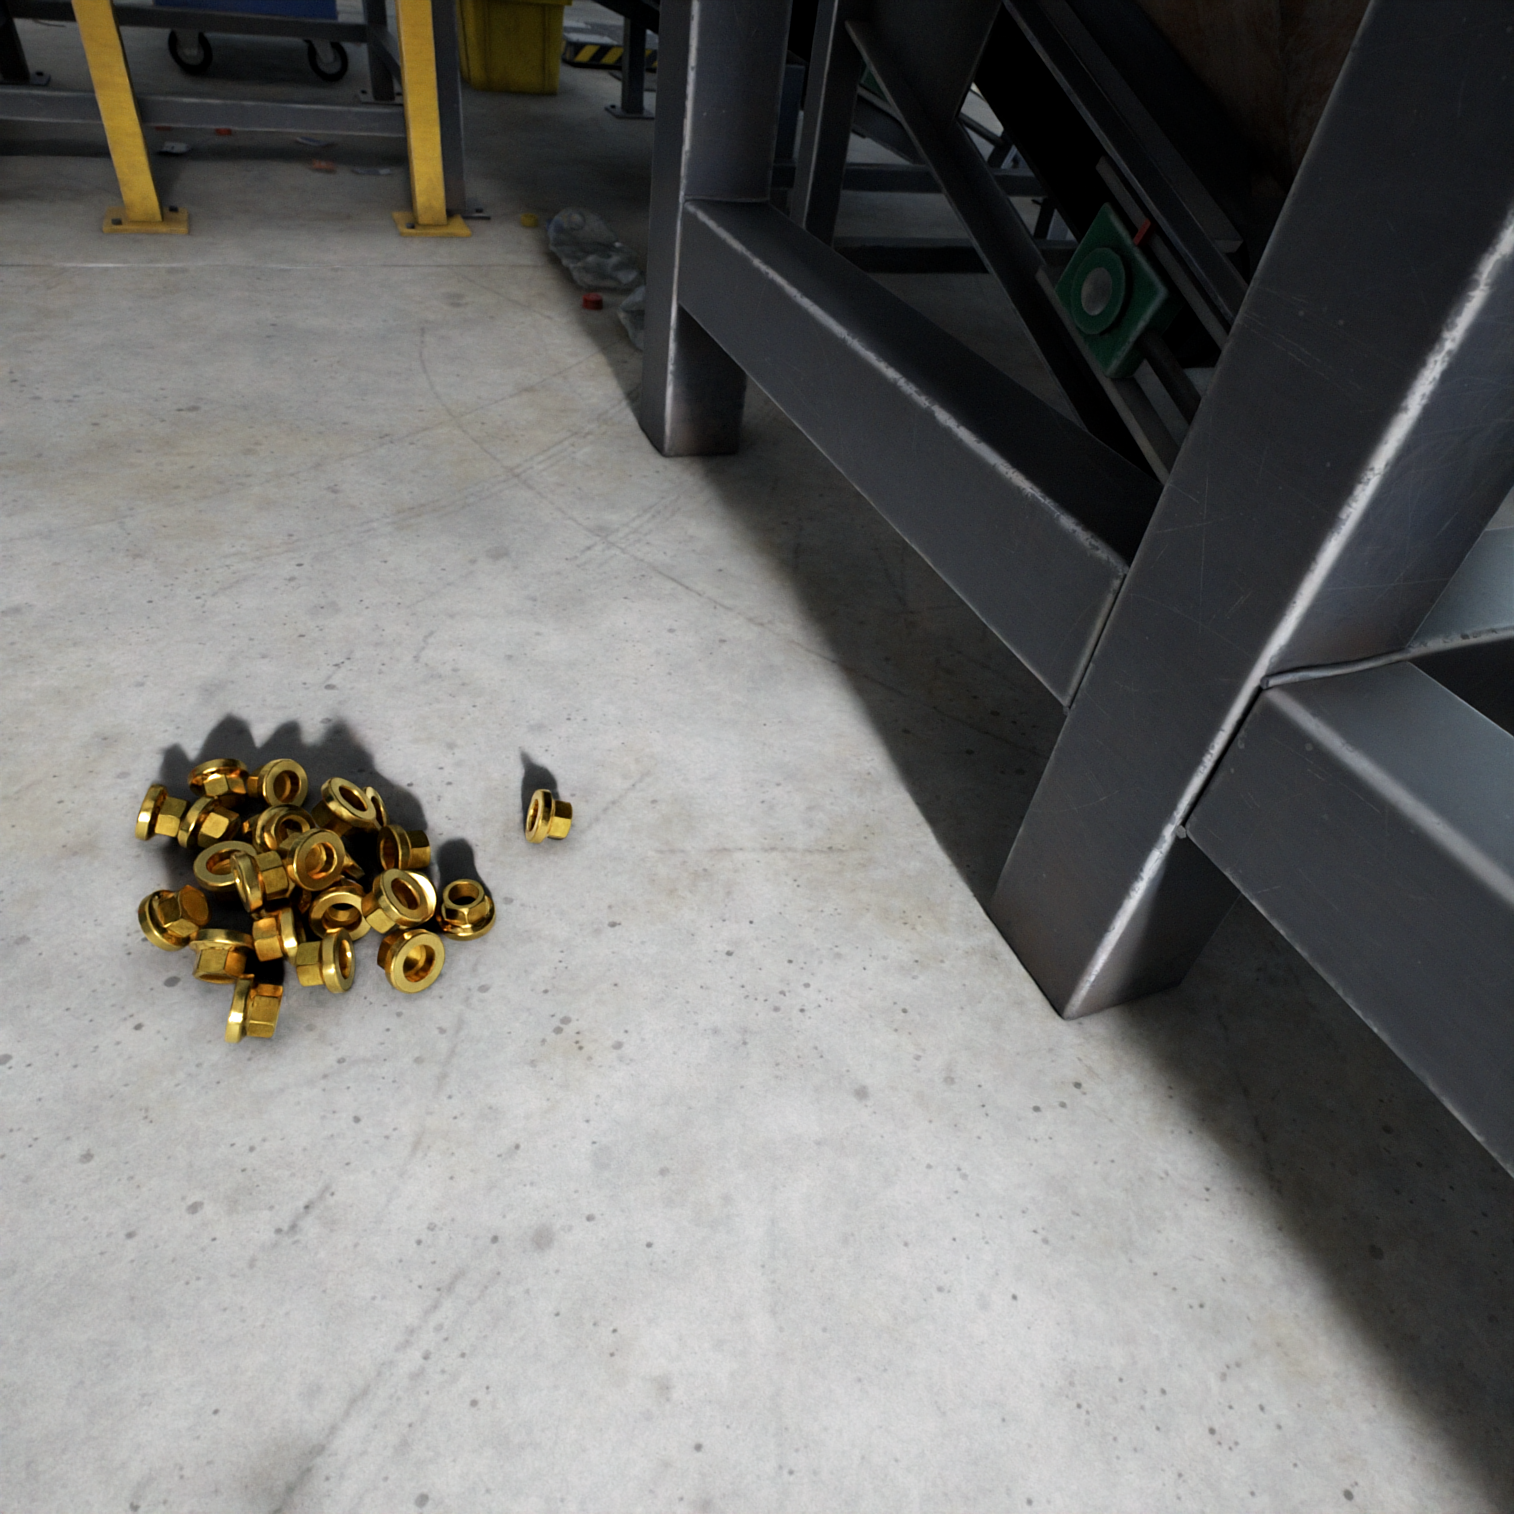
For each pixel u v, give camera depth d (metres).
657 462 1.195
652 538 1.061
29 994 0.589
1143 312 0.872
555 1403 0.464
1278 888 0.480
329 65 2.625
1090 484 0.611
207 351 1.290
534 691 0.849
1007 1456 0.469
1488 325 0.368
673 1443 0.458
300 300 1.458
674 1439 0.459
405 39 1.590
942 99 1.129
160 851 0.678
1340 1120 0.624
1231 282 0.815
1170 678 0.518
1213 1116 0.616
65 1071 0.556
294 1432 0.445
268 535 0.983
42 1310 0.469
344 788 0.666
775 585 1.018
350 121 1.728
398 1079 0.574
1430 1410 0.504
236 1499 0.425
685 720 0.842
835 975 0.663
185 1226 0.503
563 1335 0.486
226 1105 0.552
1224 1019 0.672
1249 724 0.480
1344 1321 0.532
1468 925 0.399
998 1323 0.512
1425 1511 0.471
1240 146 0.958
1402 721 0.456
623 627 0.933
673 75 0.982
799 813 0.774
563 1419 0.460
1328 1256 0.558
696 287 1.022
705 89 0.961
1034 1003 0.664
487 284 1.599
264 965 0.621
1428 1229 0.577
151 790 0.666
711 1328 0.495
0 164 1.791
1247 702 0.480
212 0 2.431
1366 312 0.393
